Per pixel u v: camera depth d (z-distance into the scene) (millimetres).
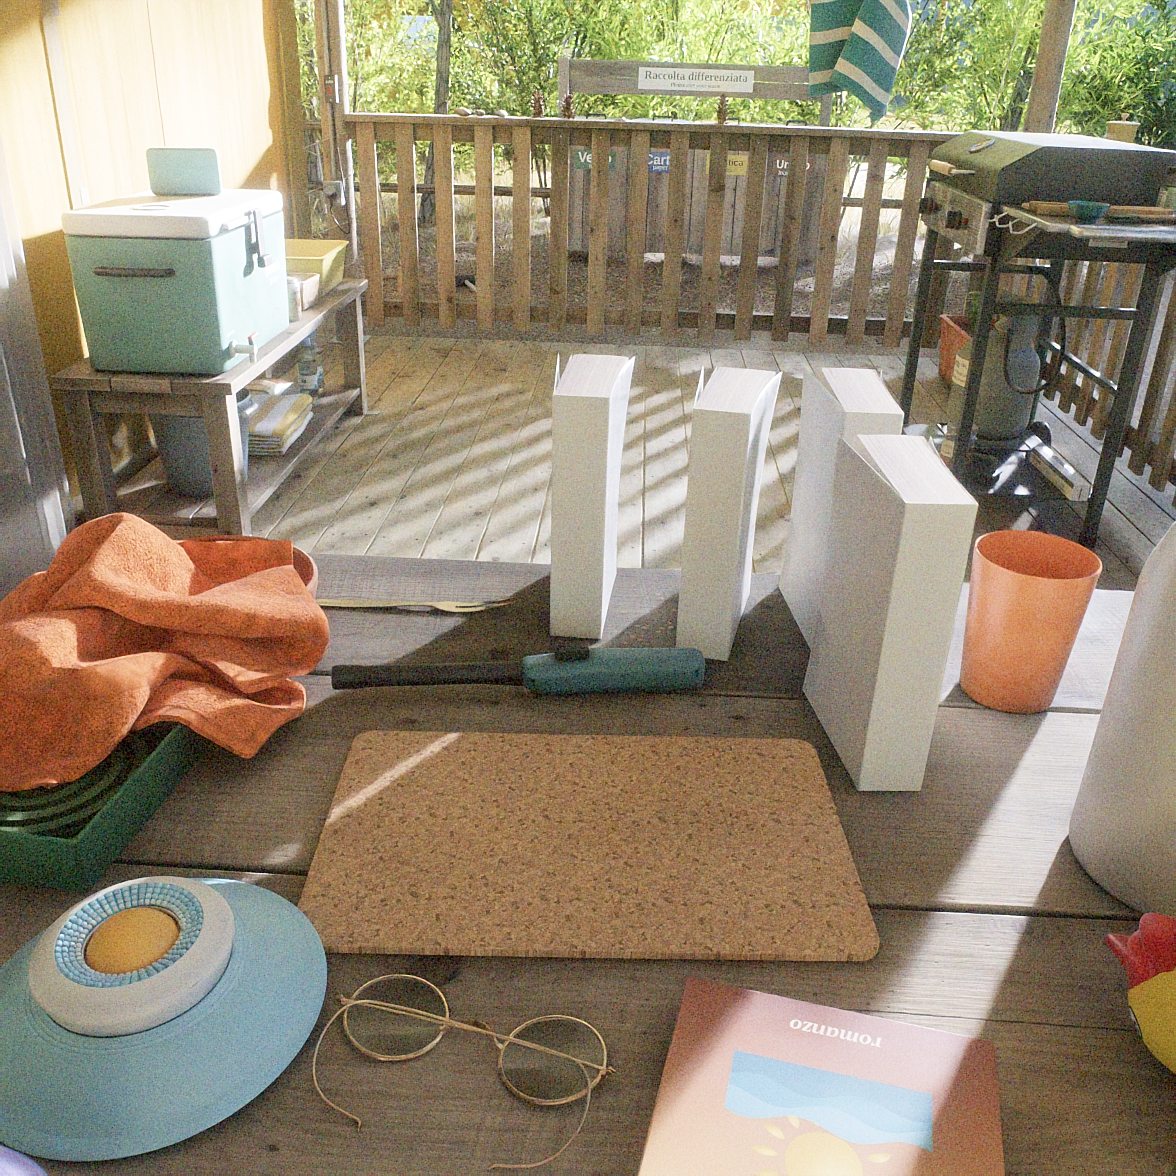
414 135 4270
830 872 535
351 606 788
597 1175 390
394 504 2980
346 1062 432
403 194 4355
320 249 3492
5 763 576
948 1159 375
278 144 4072
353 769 602
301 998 447
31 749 586
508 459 3325
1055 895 531
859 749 601
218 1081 408
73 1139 389
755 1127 385
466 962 482
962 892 531
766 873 534
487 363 4368
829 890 523
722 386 710
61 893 513
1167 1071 436
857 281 4409
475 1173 389
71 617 609
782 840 557
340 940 485
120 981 413
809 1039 421
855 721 607
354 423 3611
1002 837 571
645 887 522
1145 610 489
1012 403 3013
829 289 4430
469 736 635
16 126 2353
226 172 3574
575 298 5626
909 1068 410
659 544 2767
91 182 2693
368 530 2799
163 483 2792
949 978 480
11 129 2335
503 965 481
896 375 4376
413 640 748
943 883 537
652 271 6388
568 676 676
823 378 742
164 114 3092
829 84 4121
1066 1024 458
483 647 741
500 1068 429
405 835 552
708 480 681
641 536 2820
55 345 2567
